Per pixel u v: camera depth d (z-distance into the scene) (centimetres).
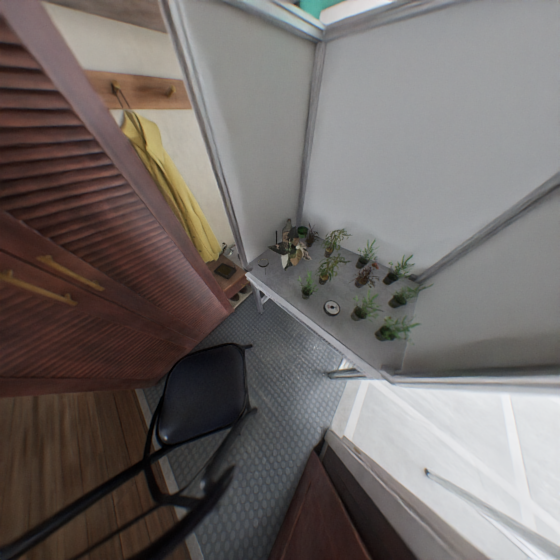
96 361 62.7
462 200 50.0
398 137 51.3
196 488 75.0
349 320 61.4
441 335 42.9
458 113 41.3
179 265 70.3
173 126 69.6
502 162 41.1
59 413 95.4
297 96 54.6
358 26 42.3
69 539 66.6
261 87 43.8
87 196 39.3
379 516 38.8
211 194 100.2
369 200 68.7
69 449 84.9
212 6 29.4
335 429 87.9
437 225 57.9
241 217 63.9
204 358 76.5
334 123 60.9
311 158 75.3
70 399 100.1
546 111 33.9
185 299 83.7
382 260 81.7
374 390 99.9
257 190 63.0
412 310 63.9
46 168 32.8
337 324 60.4
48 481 77.5
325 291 71.7
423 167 51.5
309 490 65.0
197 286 86.2
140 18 46.6
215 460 31.9
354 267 82.4
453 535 31.3
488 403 94.3
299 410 94.0
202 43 30.9
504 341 28.6
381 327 54.8
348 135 60.1
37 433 89.5
